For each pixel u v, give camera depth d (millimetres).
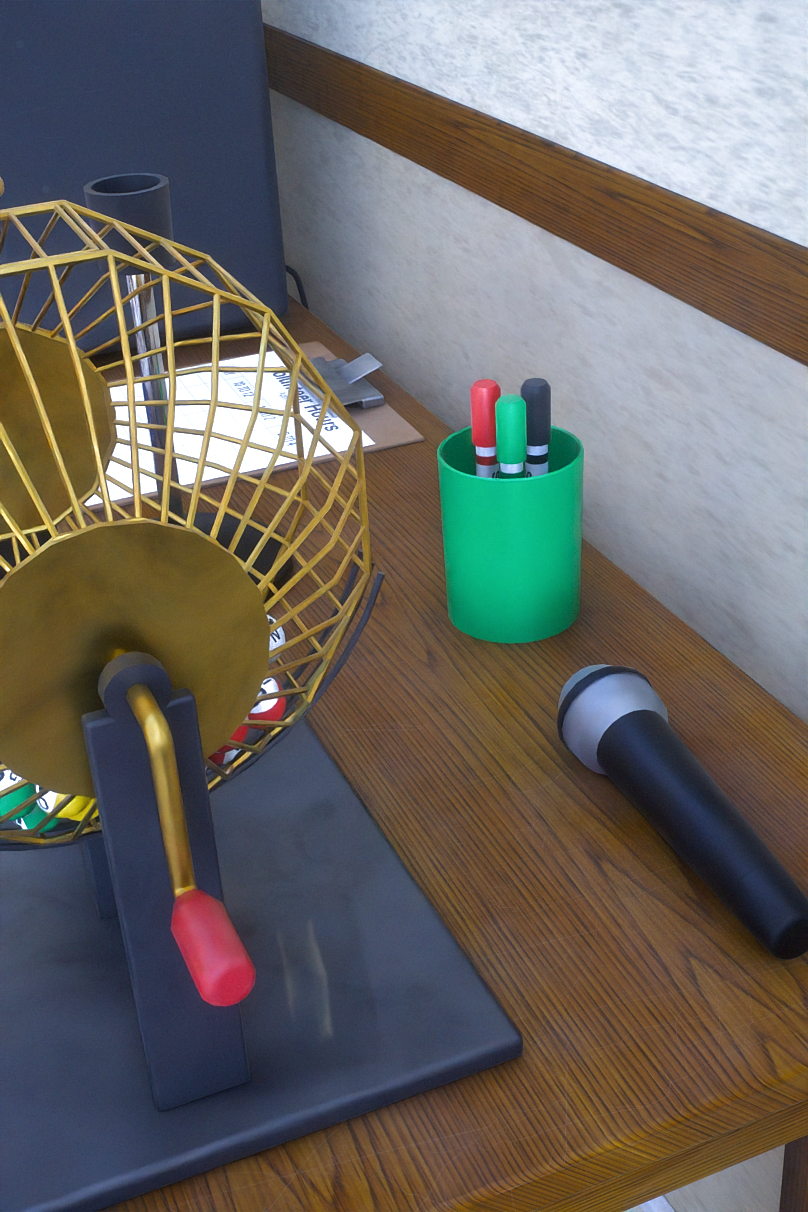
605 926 653
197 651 503
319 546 970
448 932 639
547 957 639
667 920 654
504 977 630
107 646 489
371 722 797
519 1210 550
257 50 1200
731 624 928
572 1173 552
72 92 1158
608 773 717
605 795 732
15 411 662
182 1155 545
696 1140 573
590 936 649
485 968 635
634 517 1010
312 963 626
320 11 1314
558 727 741
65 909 664
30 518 687
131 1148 549
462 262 1166
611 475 1025
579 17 920
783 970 625
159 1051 548
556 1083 580
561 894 673
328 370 1196
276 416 1148
